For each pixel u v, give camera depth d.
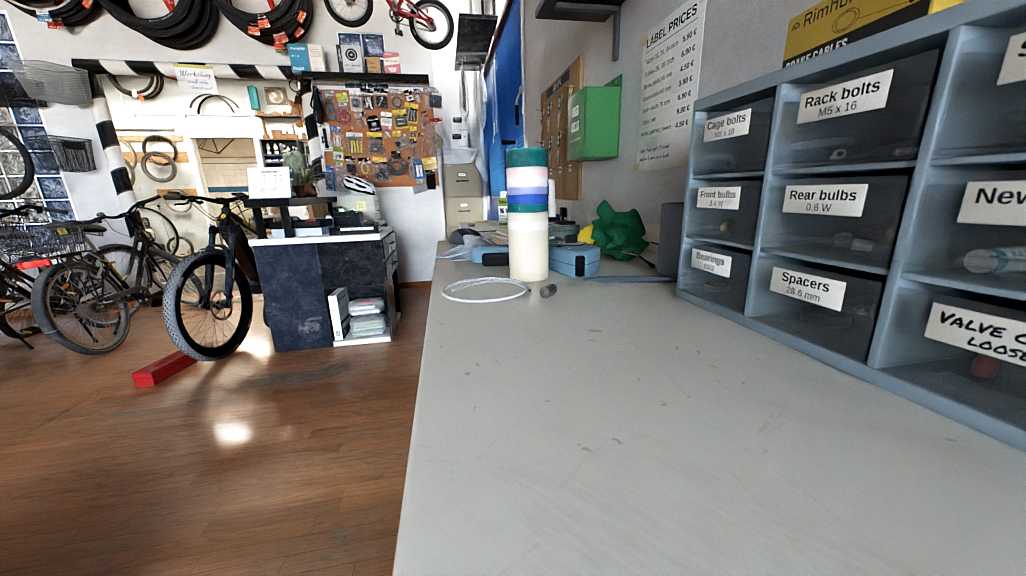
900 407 0.235
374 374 2.183
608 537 0.153
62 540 1.177
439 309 0.456
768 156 0.329
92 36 3.129
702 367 0.292
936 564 0.139
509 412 0.240
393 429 1.669
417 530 0.159
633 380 0.276
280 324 2.481
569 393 0.261
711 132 0.391
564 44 1.338
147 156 6.117
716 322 0.386
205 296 2.419
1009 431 0.198
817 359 0.298
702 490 0.175
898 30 0.232
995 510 0.161
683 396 0.253
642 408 0.241
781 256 0.354
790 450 0.200
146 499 1.325
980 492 0.170
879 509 0.163
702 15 0.646
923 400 0.233
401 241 4.010
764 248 0.342
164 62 3.238
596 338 0.354
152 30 2.940
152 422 1.780
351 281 2.499
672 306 0.442
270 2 3.248
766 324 0.345
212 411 1.856
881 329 0.252
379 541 1.135
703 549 0.147
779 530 0.154
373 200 3.284
